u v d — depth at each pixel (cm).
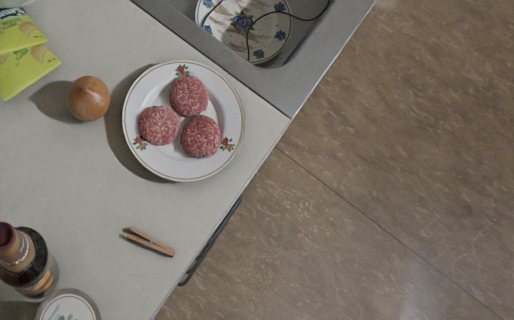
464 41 197.2
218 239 173.6
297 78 99.4
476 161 181.7
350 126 186.3
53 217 91.0
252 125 96.3
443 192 178.2
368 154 182.8
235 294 167.8
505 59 194.6
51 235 90.0
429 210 176.2
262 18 121.4
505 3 202.5
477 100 189.3
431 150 183.2
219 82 97.0
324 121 187.0
